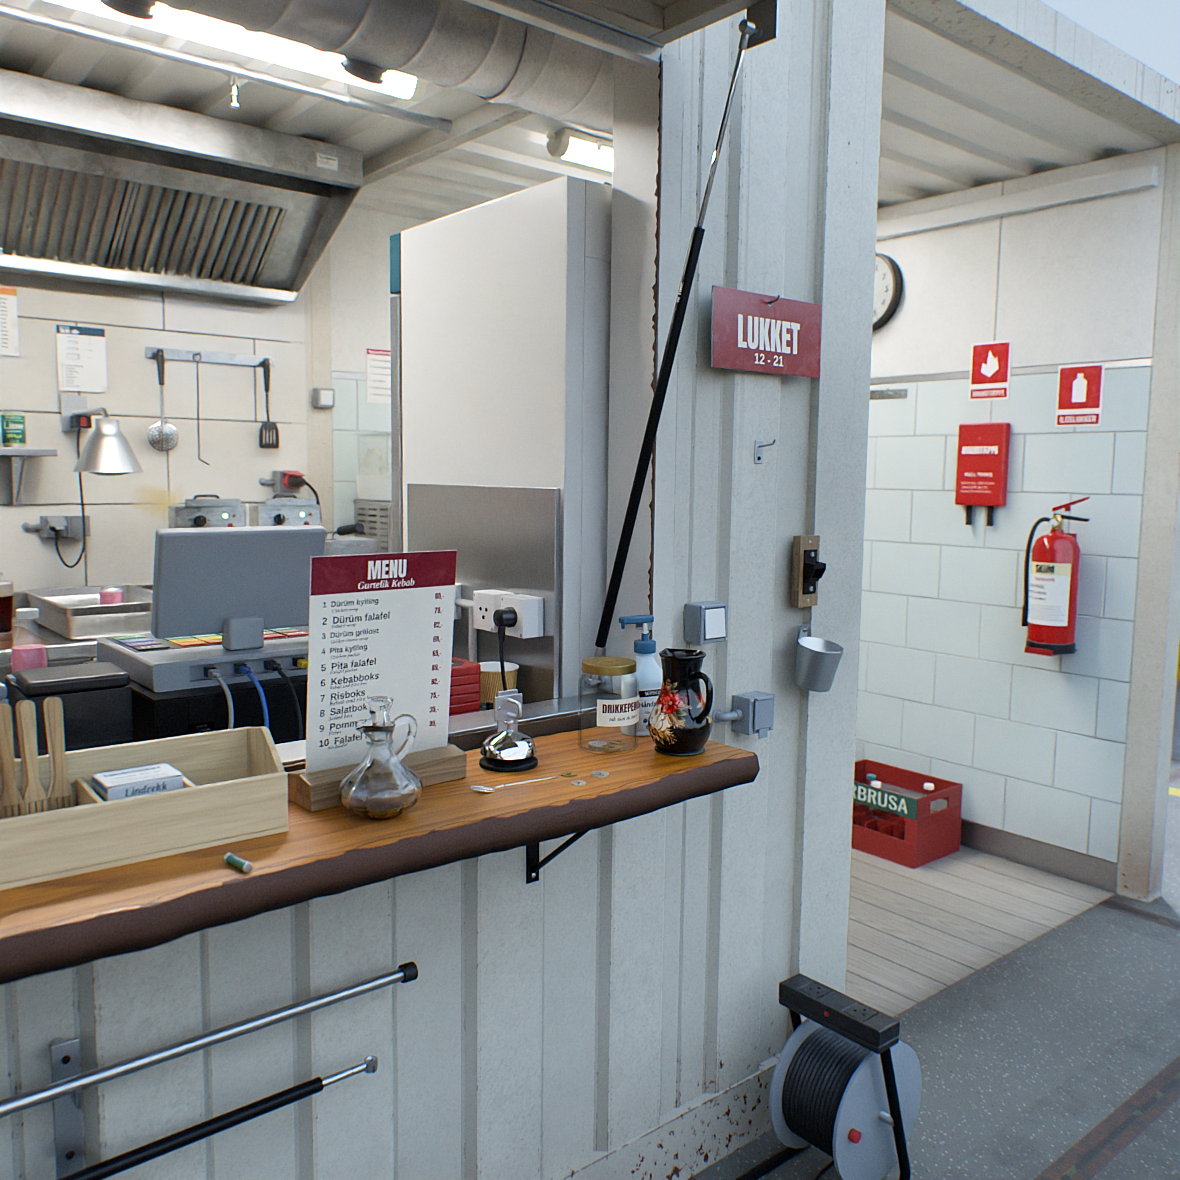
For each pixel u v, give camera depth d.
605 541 1.890
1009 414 3.581
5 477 3.327
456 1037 1.639
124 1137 1.301
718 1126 2.036
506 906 1.657
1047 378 3.471
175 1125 1.342
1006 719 3.658
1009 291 3.556
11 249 3.176
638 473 1.732
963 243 3.675
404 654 1.358
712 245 1.843
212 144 3.007
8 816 1.103
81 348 3.424
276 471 3.860
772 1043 2.162
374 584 1.310
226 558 1.691
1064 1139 2.127
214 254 3.493
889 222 3.851
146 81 2.739
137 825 1.094
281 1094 1.370
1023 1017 2.607
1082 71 2.591
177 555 1.639
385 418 4.169
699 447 1.867
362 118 3.071
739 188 1.851
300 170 3.181
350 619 1.296
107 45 2.509
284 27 1.668
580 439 1.831
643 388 1.773
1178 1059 2.427
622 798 1.371
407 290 2.189
